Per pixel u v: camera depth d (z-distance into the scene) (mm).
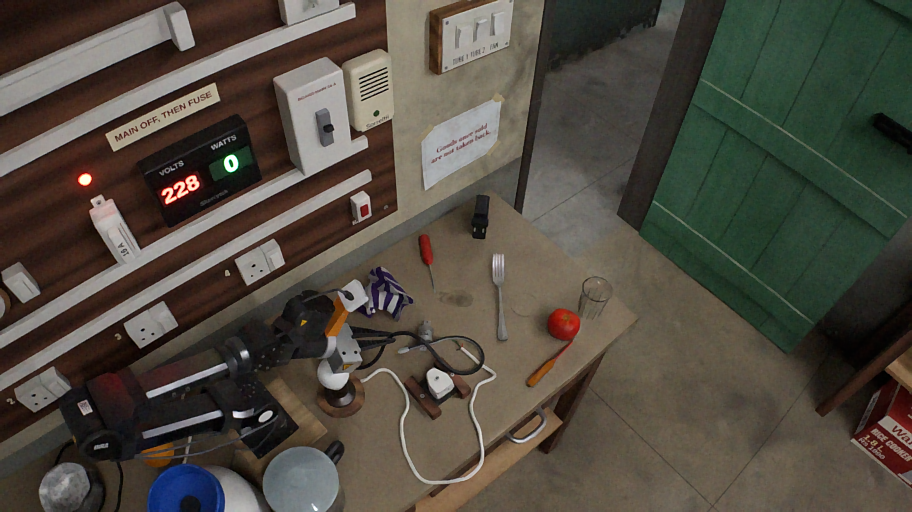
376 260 1228
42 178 600
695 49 1763
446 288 1190
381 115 902
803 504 1694
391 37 877
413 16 877
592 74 3221
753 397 1962
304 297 836
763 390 1980
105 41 546
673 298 2238
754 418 1907
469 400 1034
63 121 578
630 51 3423
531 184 2610
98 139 626
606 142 2830
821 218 1676
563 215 2497
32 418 805
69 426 598
